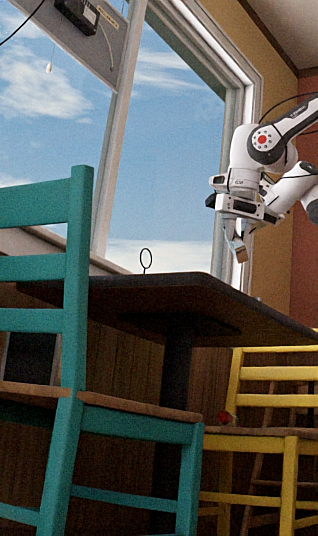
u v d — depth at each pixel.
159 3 2.827
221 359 2.608
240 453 2.583
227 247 2.953
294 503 1.680
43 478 1.611
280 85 3.737
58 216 1.260
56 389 1.110
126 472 1.926
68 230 1.226
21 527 1.485
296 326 1.826
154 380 2.178
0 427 1.533
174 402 1.666
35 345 1.321
